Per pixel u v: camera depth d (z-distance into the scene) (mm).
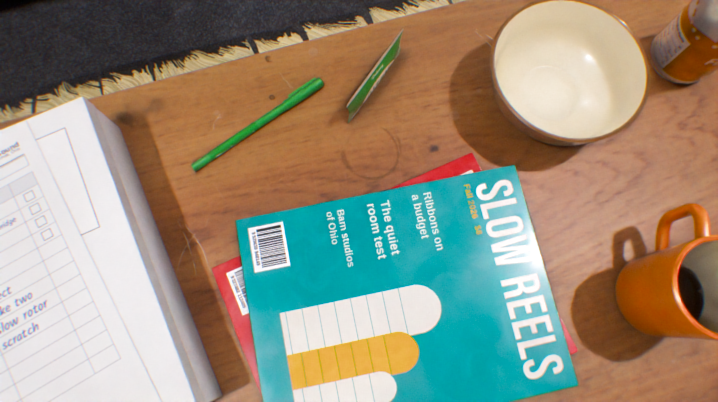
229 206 471
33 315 377
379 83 505
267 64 508
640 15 531
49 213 397
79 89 952
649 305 398
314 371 426
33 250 389
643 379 438
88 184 404
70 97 948
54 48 976
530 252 455
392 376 426
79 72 963
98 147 412
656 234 448
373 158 485
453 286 446
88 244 392
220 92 500
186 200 472
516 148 490
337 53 513
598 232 471
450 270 449
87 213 398
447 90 504
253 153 484
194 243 462
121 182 423
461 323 438
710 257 408
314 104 498
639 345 445
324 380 424
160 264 426
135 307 380
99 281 384
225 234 464
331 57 511
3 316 376
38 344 372
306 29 992
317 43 515
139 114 493
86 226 395
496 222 461
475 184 470
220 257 459
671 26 473
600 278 460
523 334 437
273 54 511
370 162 484
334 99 500
